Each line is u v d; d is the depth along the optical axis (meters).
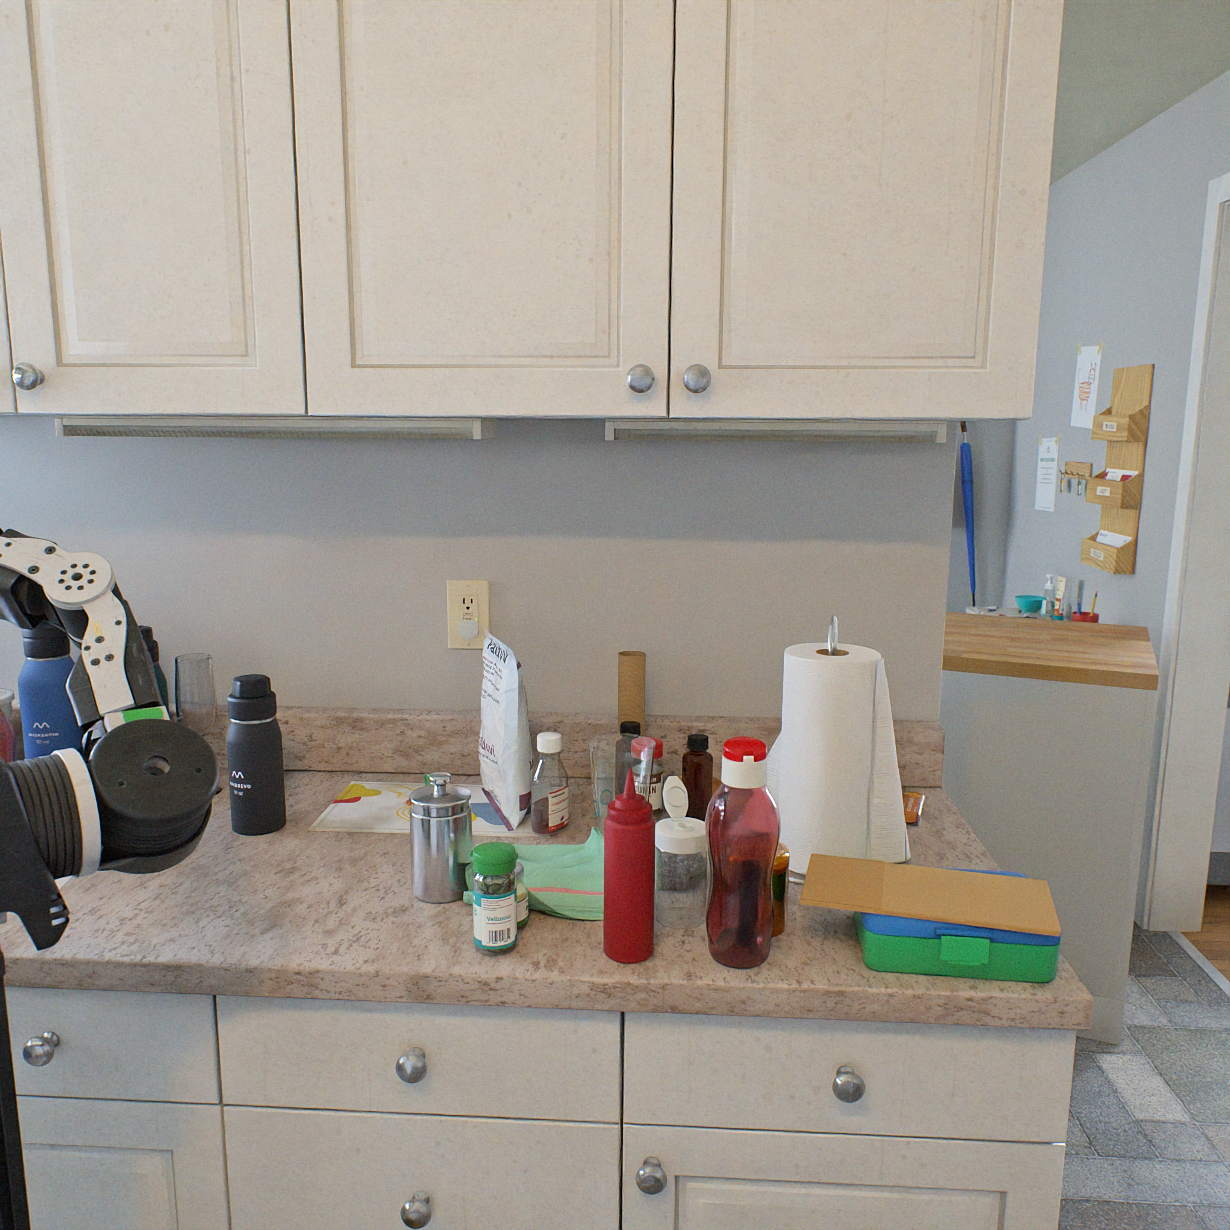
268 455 1.708
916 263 1.263
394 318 1.314
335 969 1.123
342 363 1.327
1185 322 3.011
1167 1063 2.514
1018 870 2.616
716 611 1.709
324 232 1.300
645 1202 1.179
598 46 1.243
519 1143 1.176
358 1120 1.183
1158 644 3.144
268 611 1.756
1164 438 3.129
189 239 1.312
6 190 1.315
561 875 1.326
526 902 1.214
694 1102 1.153
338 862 1.392
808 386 1.297
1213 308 2.854
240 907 1.262
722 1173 1.166
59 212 1.319
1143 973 2.928
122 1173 1.216
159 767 0.883
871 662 1.300
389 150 1.278
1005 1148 1.139
